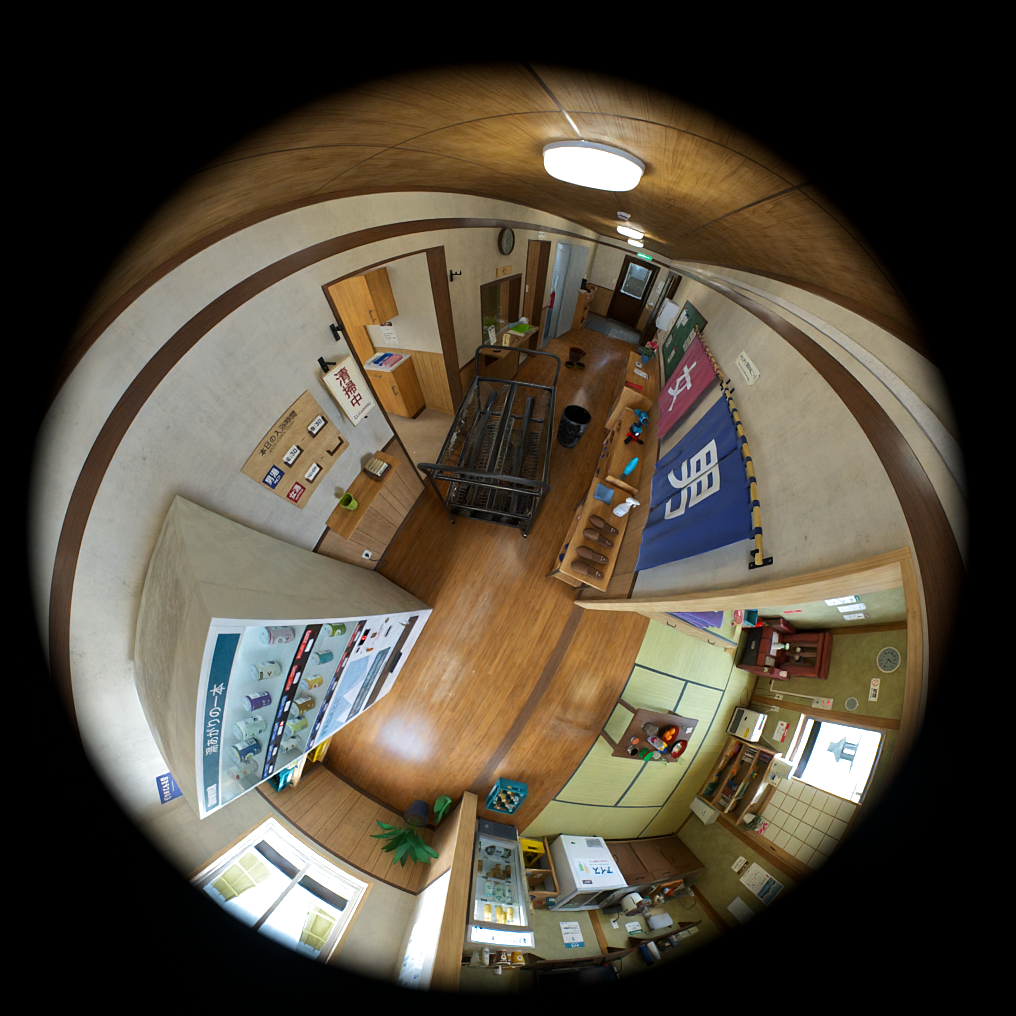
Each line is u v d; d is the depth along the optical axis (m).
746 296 0.382
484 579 2.023
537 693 1.677
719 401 0.690
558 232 1.285
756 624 1.481
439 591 1.978
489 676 1.731
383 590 1.427
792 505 0.303
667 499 1.021
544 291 2.071
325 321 0.556
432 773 1.342
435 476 1.374
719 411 0.686
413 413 2.572
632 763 1.329
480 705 1.635
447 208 0.459
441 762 1.399
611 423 2.461
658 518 1.061
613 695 1.640
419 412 2.673
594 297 3.876
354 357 0.813
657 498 1.148
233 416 0.430
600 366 3.234
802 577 0.225
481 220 0.656
